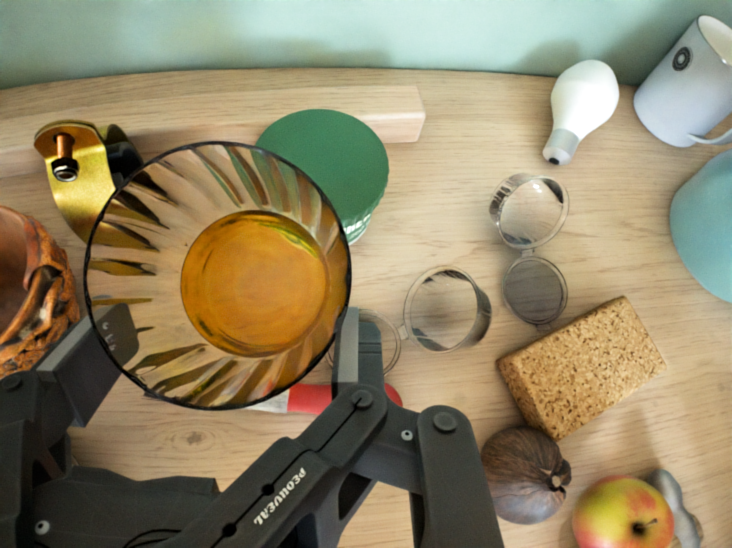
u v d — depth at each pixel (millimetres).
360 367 108
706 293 324
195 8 301
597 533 211
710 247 297
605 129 378
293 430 257
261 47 345
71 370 103
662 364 266
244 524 61
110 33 309
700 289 325
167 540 56
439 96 369
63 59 323
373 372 107
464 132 356
